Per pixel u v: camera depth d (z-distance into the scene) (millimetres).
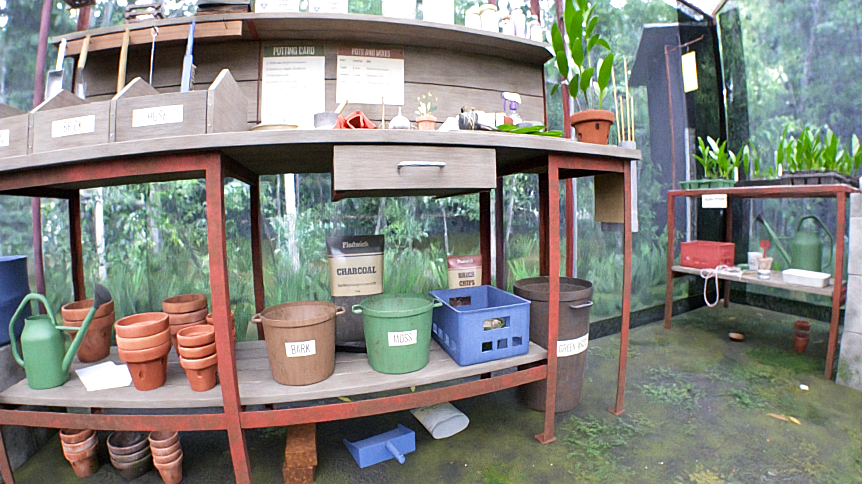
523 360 1188
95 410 1163
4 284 752
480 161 1036
